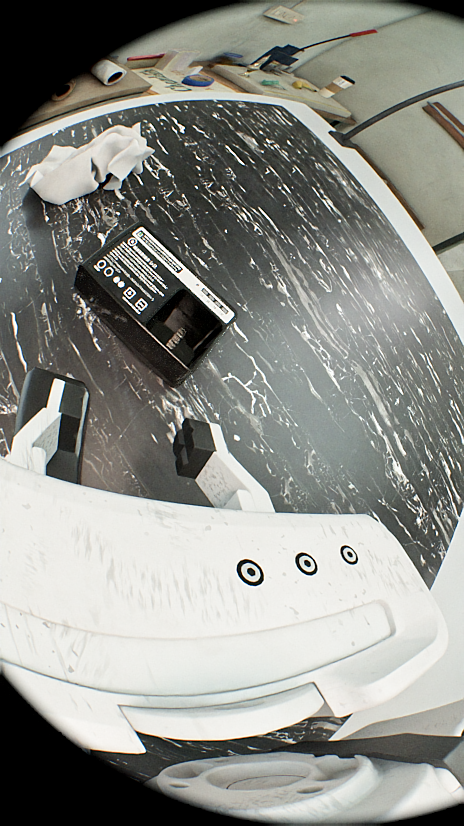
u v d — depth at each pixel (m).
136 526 0.066
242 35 0.315
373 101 0.902
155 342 0.185
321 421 0.311
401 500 0.367
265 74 0.589
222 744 0.129
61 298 0.162
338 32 0.434
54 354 0.157
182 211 0.249
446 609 0.395
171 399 0.218
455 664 0.394
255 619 0.068
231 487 0.118
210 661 0.052
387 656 0.075
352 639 0.082
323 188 0.425
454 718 0.054
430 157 1.025
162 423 0.210
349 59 0.688
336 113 0.868
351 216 0.453
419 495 0.394
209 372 0.244
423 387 0.457
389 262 0.489
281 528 0.100
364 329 0.392
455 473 0.473
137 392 0.201
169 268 0.197
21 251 0.124
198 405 0.232
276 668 0.061
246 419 0.258
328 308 0.356
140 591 0.054
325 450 0.306
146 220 0.221
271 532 0.096
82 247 0.175
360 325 0.389
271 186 0.344
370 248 0.460
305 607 0.081
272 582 0.081
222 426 0.242
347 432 0.331
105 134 0.131
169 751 0.085
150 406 0.206
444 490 0.440
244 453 0.250
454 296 0.671
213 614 0.062
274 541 0.094
